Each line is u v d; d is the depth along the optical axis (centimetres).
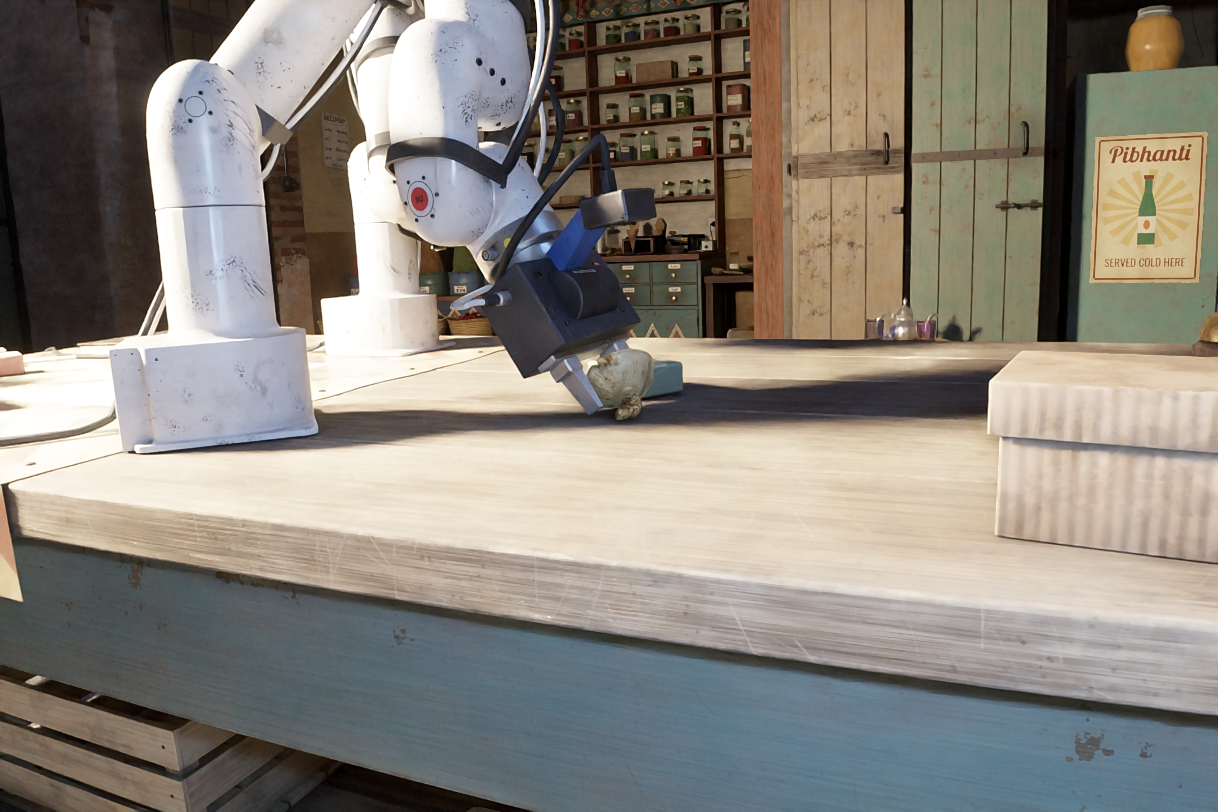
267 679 56.1
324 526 43.8
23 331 431.3
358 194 113.5
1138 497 34.7
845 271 324.2
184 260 63.0
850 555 36.8
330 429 67.9
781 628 34.9
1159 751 35.4
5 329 420.5
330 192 477.2
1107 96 296.7
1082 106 300.4
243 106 63.5
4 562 55.4
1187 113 287.8
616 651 45.1
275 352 64.9
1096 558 35.0
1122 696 30.2
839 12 307.8
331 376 97.0
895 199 312.1
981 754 38.5
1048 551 36.1
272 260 441.0
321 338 142.8
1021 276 294.1
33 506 53.4
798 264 335.6
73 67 374.8
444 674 50.0
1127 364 39.6
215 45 396.6
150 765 121.2
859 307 324.5
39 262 406.1
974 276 299.9
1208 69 282.8
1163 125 291.5
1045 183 296.3
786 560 36.5
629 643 44.7
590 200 64.6
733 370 90.2
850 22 306.9
